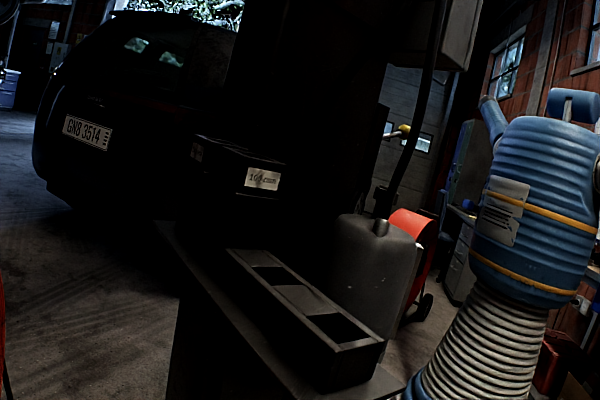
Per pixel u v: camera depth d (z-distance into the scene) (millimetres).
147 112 1769
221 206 428
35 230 2248
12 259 1802
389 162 7002
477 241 1338
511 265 1170
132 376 1351
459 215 3625
